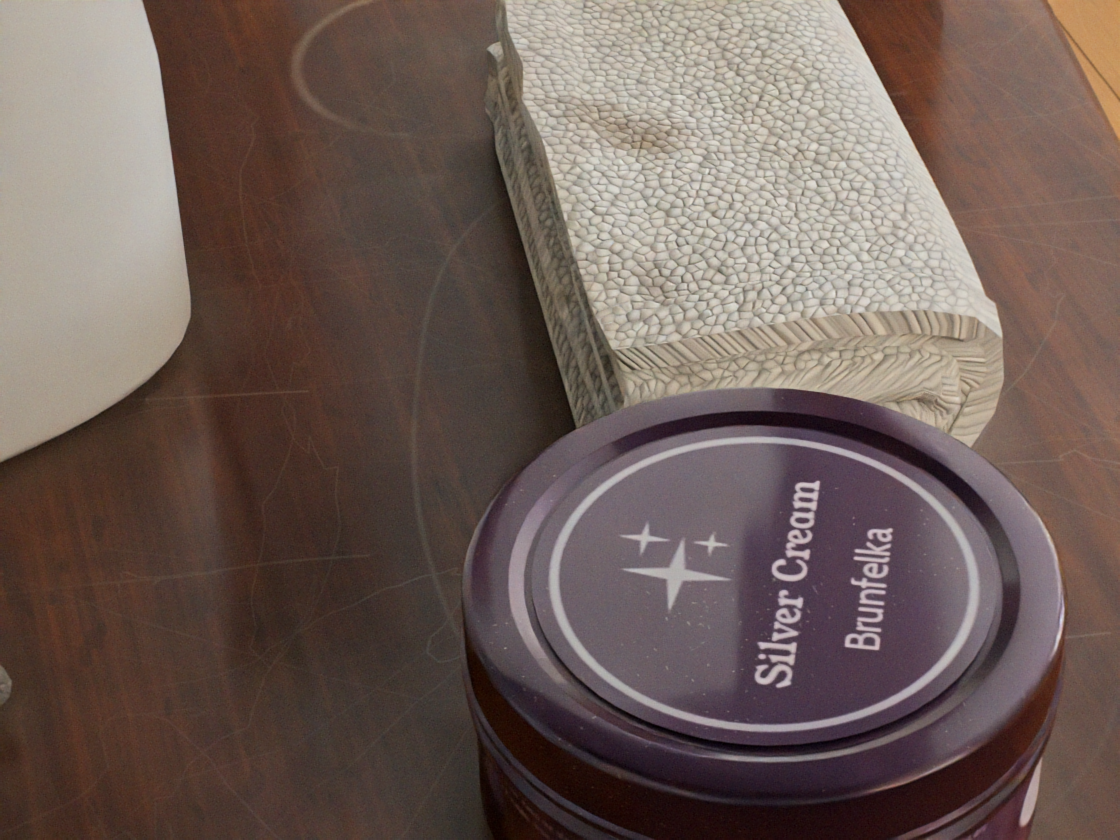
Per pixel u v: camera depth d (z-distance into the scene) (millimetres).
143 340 457
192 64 539
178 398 463
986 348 432
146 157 441
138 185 442
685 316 419
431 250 492
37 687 414
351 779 399
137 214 444
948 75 530
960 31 541
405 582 429
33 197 425
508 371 467
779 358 426
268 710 410
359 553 434
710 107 463
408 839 390
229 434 456
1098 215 495
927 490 384
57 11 414
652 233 435
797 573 372
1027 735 358
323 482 447
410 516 440
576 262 434
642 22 484
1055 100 523
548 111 459
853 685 356
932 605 367
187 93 531
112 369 454
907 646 361
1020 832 376
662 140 454
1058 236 491
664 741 350
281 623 423
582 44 478
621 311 421
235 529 439
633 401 420
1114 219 494
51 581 431
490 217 499
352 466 450
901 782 344
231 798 397
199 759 403
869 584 370
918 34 541
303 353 472
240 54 541
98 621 424
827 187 445
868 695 355
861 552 375
